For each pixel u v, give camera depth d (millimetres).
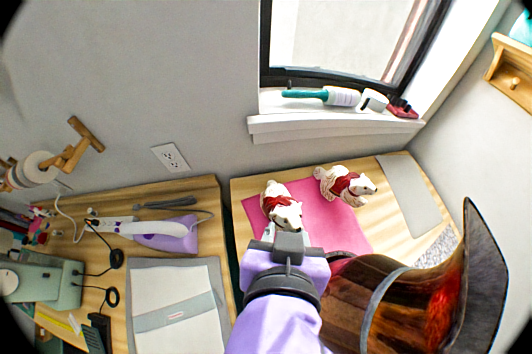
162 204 366
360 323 82
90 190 297
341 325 97
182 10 97
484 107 169
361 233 321
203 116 248
